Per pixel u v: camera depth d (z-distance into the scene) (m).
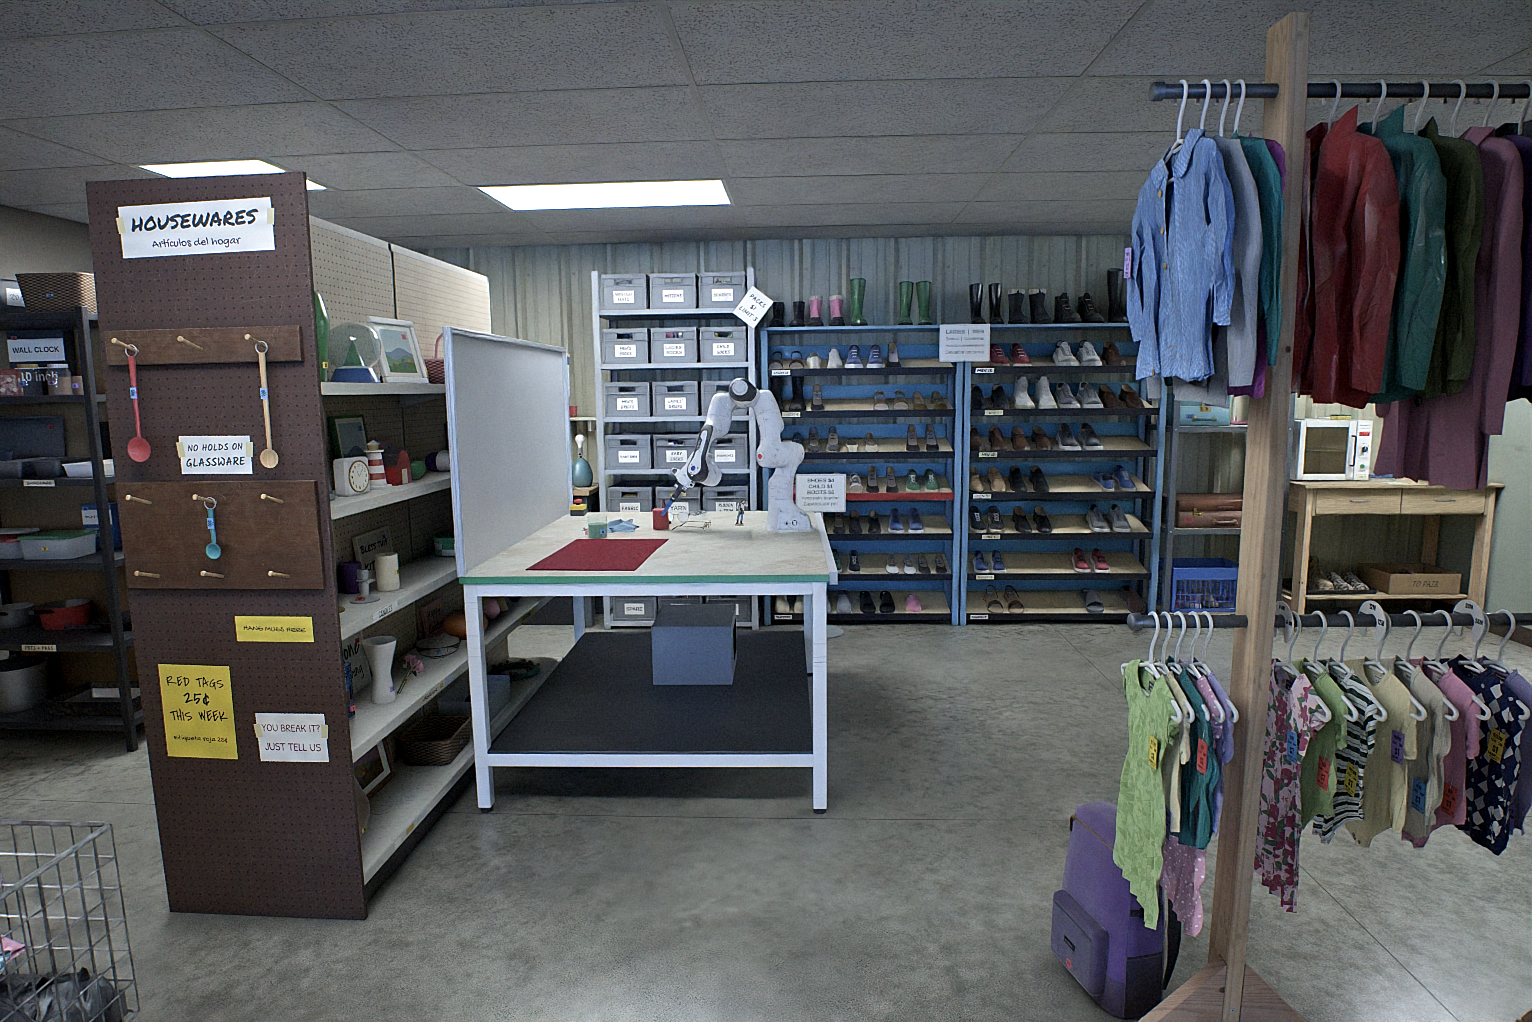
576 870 2.696
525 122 3.057
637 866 2.717
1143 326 1.803
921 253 5.547
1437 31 2.274
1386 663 1.798
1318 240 1.614
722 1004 2.091
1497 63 2.487
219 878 2.438
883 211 4.706
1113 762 3.421
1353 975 2.134
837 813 3.047
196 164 3.501
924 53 2.468
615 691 3.639
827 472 5.695
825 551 3.342
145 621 2.339
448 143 3.297
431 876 2.663
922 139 3.338
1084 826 2.135
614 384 5.245
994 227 5.198
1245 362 1.473
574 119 3.035
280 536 2.267
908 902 2.506
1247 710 1.741
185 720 2.373
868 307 5.612
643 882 2.627
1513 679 1.691
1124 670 1.905
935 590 5.821
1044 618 5.419
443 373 3.412
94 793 3.214
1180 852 1.815
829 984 2.159
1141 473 5.577
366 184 3.906
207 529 2.274
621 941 2.340
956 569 5.397
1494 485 4.966
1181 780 1.725
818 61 2.525
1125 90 2.781
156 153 3.305
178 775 2.399
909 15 2.212
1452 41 2.340
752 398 3.789
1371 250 1.474
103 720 3.636
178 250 2.191
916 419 5.697
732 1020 2.036
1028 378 5.609
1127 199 4.419
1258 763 1.747
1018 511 5.609
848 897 2.536
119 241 2.196
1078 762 3.428
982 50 2.446
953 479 5.661
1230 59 2.504
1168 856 1.855
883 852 2.783
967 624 5.470
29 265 4.206
